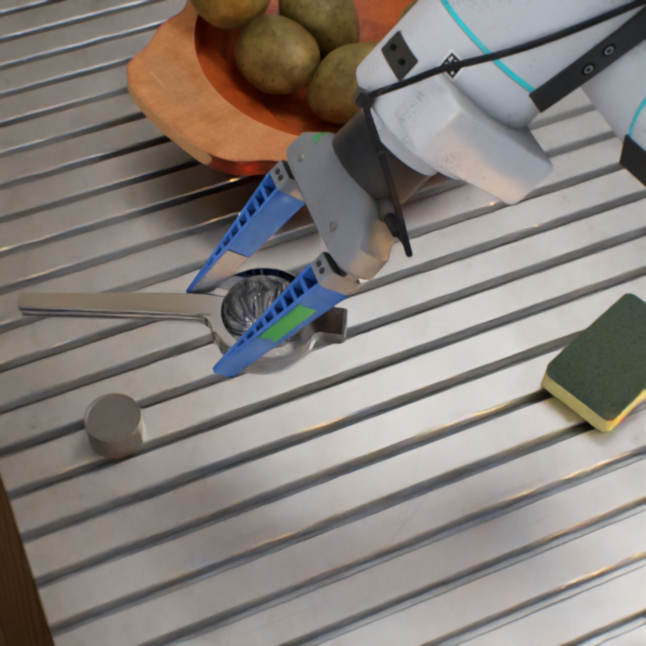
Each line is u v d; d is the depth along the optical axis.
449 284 1.042
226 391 0.974
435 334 1.010
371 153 0.715
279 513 0.911
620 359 0.967
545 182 1.114
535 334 1.012
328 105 1.088
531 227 1.082
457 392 0.977
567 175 1.119
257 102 1.123
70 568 0.886
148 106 1.045
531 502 0.933
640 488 0.928
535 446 0.962
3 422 0.953
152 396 0.971
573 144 1.147
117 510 0.910
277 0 1.189
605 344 0.975
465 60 0.646
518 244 1.069
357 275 0.731
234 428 0.954
